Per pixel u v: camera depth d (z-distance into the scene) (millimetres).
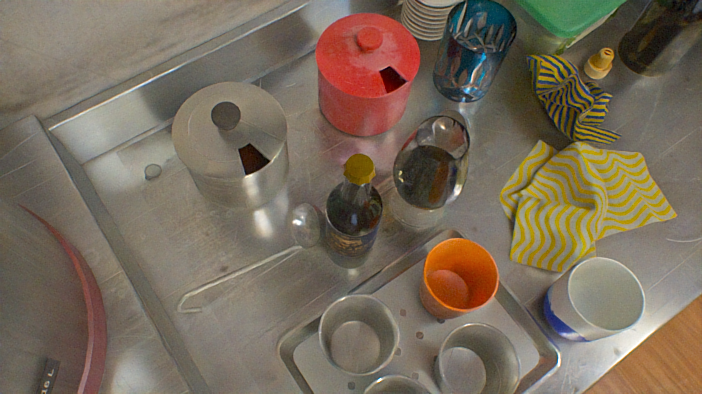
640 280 618
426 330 584
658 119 708
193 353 564
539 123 698
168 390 441
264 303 588
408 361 570
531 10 665
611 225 643
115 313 463
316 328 577
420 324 586
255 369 560
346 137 677
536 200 630
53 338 366
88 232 491
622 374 1412
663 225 647
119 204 627
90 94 593
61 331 378
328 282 601
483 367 565
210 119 561
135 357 450
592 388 1394
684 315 1483
